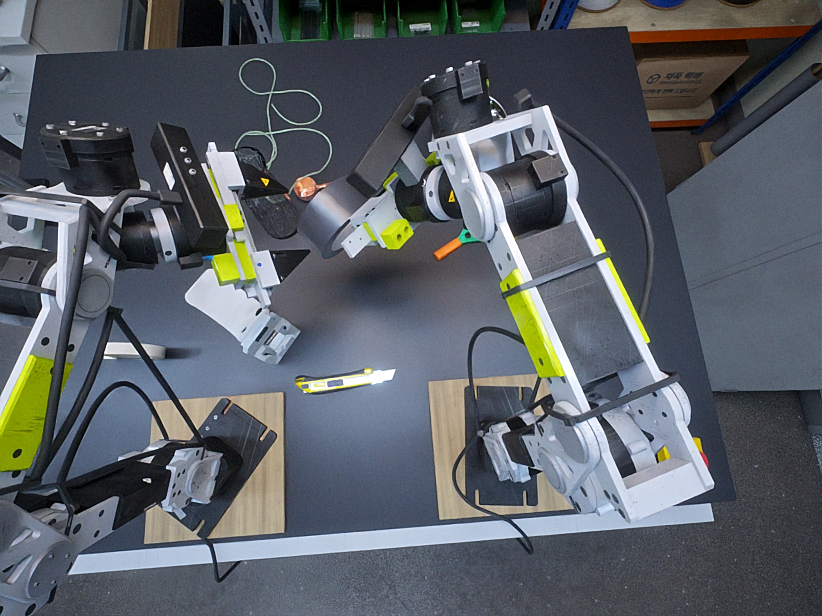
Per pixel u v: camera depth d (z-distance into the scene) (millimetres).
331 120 846
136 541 669
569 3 1104
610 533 1390
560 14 1138
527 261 279
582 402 259
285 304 759
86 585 1337
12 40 943
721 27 1215
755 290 1194
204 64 872
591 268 279
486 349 745
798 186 1053
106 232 304
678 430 258
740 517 1406
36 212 300
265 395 714
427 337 749
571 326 271
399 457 703
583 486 303
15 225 787
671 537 1389
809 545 1389
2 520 270
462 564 1364
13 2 953
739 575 1366
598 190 818
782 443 1461
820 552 1385
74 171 319
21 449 280
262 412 707
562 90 869
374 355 740
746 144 1198
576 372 265
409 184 414
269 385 727
